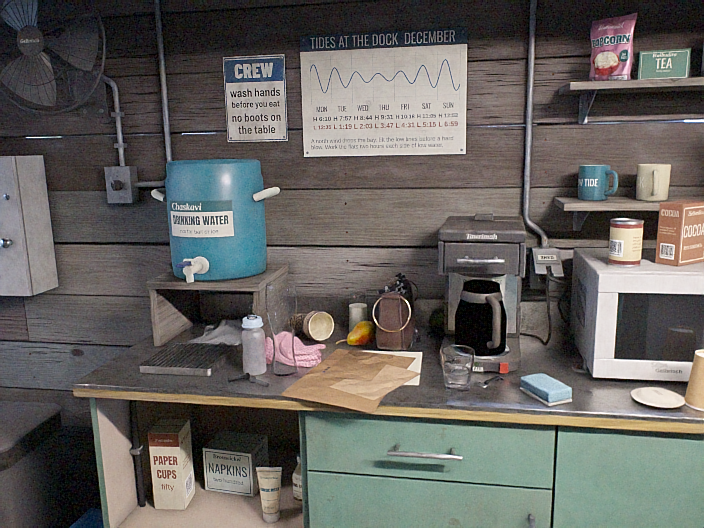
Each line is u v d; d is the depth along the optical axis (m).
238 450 1.820
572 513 1.392
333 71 1.856
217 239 1.710
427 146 1.849
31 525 1.996
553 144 1.789
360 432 1.447
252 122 1.932
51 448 2.082
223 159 1.925
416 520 1.467
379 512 1.480
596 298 1.442
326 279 1.997
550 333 1.700
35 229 2.059
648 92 1.710
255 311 1.731
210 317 2.085
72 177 2.089
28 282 2.032
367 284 1.976
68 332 2.215
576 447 1.359
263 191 1.741
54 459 2.102
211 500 1.813
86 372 2.235
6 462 1.843
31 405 2.086
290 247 2.000
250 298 2.044
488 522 1.434
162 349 1.717
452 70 1.793
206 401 1.482
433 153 1.850
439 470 1.430
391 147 1.869
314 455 1.481
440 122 1.829
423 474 1.439
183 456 1.756
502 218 1.698
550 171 1.805
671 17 1.669
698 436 1.306
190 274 1.646
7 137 2.130
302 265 2.003
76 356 2.229
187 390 1.484
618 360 1.451
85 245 2.134
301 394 1.440
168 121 1.969
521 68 1.763
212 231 1.702
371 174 1.902
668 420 1.289
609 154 1.767
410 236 1.919
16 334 2.257
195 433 2.180
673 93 1.705
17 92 1.819
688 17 1.662
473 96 1.802
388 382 1.496
